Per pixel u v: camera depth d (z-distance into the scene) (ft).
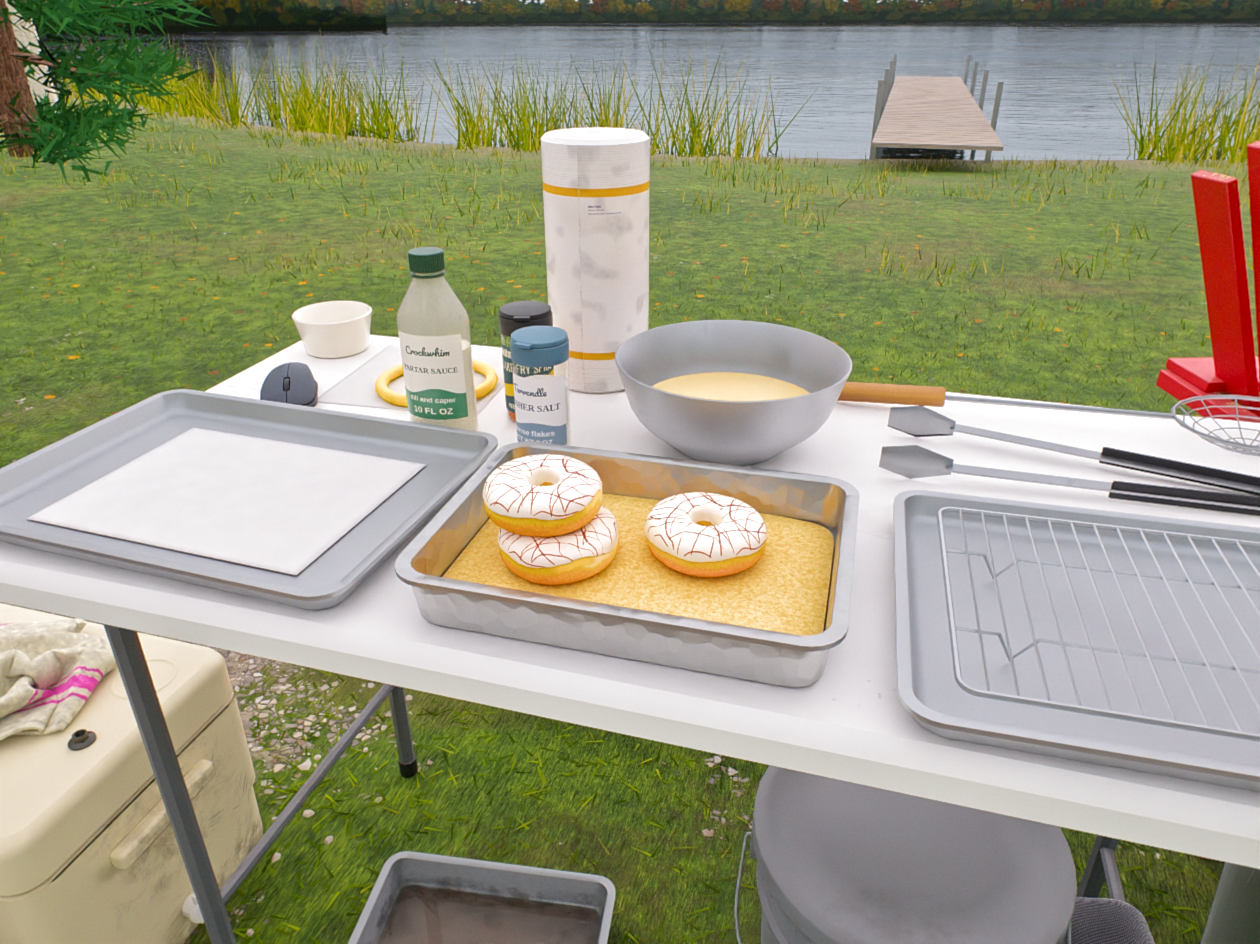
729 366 3.185
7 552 2.394
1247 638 1.901
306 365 3.352
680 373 3.155
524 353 2.698
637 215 3.129
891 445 2.961
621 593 2.119
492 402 3.305
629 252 3.160
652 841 4.457
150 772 3.583
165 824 3.606
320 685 5.505
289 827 4.544
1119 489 2.582
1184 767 1.598
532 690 1.952
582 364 3.318
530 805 4.663
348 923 4.062
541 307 3.009
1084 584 2.221
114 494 2.652
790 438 2.645
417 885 4.213
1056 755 1.697
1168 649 1.993
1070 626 2.069
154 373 10.262
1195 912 4.092
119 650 2.781
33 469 2.722
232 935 3.485
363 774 4.858
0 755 3.411
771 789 3.186
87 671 3.685
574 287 3.193
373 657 2.054
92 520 2.516
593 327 3.243
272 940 3.989
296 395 3.205
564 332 2.771
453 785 4.786
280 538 2.425
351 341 3.715
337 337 3.671
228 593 2.220
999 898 2.801
